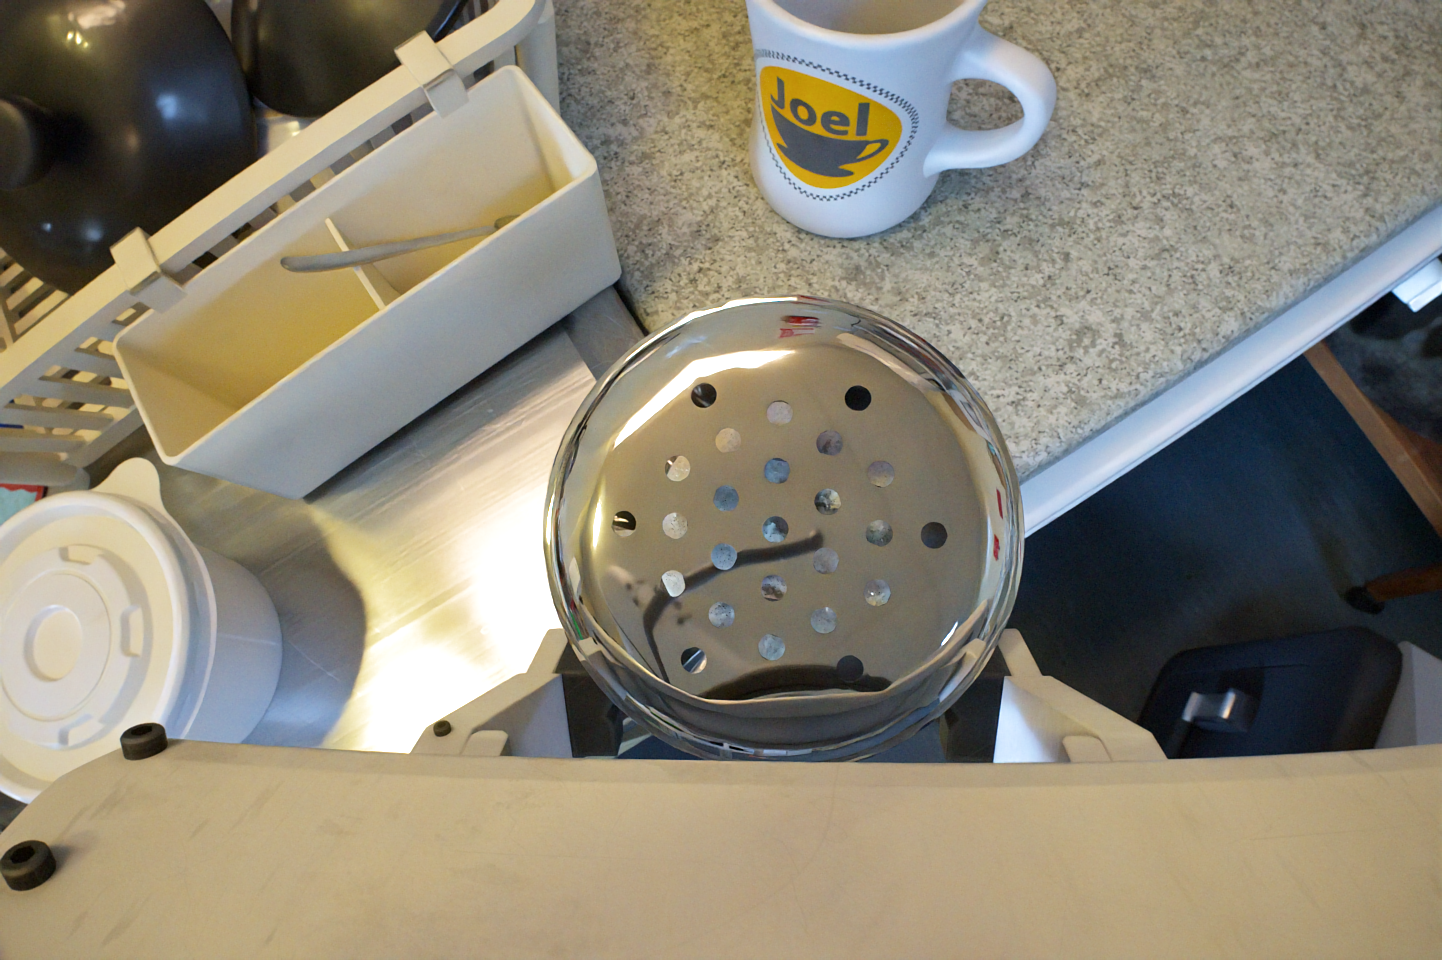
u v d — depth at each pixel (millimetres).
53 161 296
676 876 85
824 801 95
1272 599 1161
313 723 335
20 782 262
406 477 358
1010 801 93
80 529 289
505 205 361
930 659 118
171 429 289
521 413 361
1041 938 76
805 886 83
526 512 350
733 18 398
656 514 124
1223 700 855
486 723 124
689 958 76
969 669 121
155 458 371
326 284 334
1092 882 81
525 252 302
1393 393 882
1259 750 793
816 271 360
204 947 77
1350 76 365
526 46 315
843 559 120
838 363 122
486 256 289
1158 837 86
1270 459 1211
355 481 359
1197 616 1166
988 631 121
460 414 363
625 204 376
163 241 283
